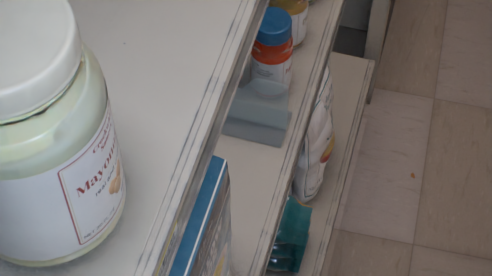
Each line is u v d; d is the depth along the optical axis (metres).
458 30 1.693
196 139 0.552
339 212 1.461
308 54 1.012
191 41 0.598
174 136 0.553
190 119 0.561
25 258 0.485
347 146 1.354
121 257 0.505
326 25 1.039
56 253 0.483
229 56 0.590
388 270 1.400
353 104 1.400
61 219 0.459
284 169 0.923
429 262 1.409
